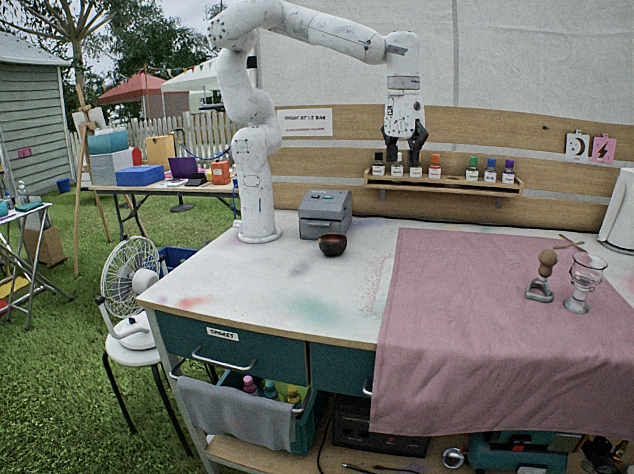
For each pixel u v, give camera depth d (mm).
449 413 520
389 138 801
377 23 1098
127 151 1974
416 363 520
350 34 651
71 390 1244
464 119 949
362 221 1089
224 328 633
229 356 659
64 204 4488
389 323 586
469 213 1044
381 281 729
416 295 666
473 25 1001
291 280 748
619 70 890
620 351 431
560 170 904
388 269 779
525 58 985
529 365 468
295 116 1096
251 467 838
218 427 710
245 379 1004
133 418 1166
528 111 1050
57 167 5461
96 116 2277
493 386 495
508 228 988
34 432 1042
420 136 714
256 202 920
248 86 849
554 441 637
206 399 676
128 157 1989
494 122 924
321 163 1129
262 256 868
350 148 1084
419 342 530
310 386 674
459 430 537
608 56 886
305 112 1082
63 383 1310
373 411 548
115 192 1927
